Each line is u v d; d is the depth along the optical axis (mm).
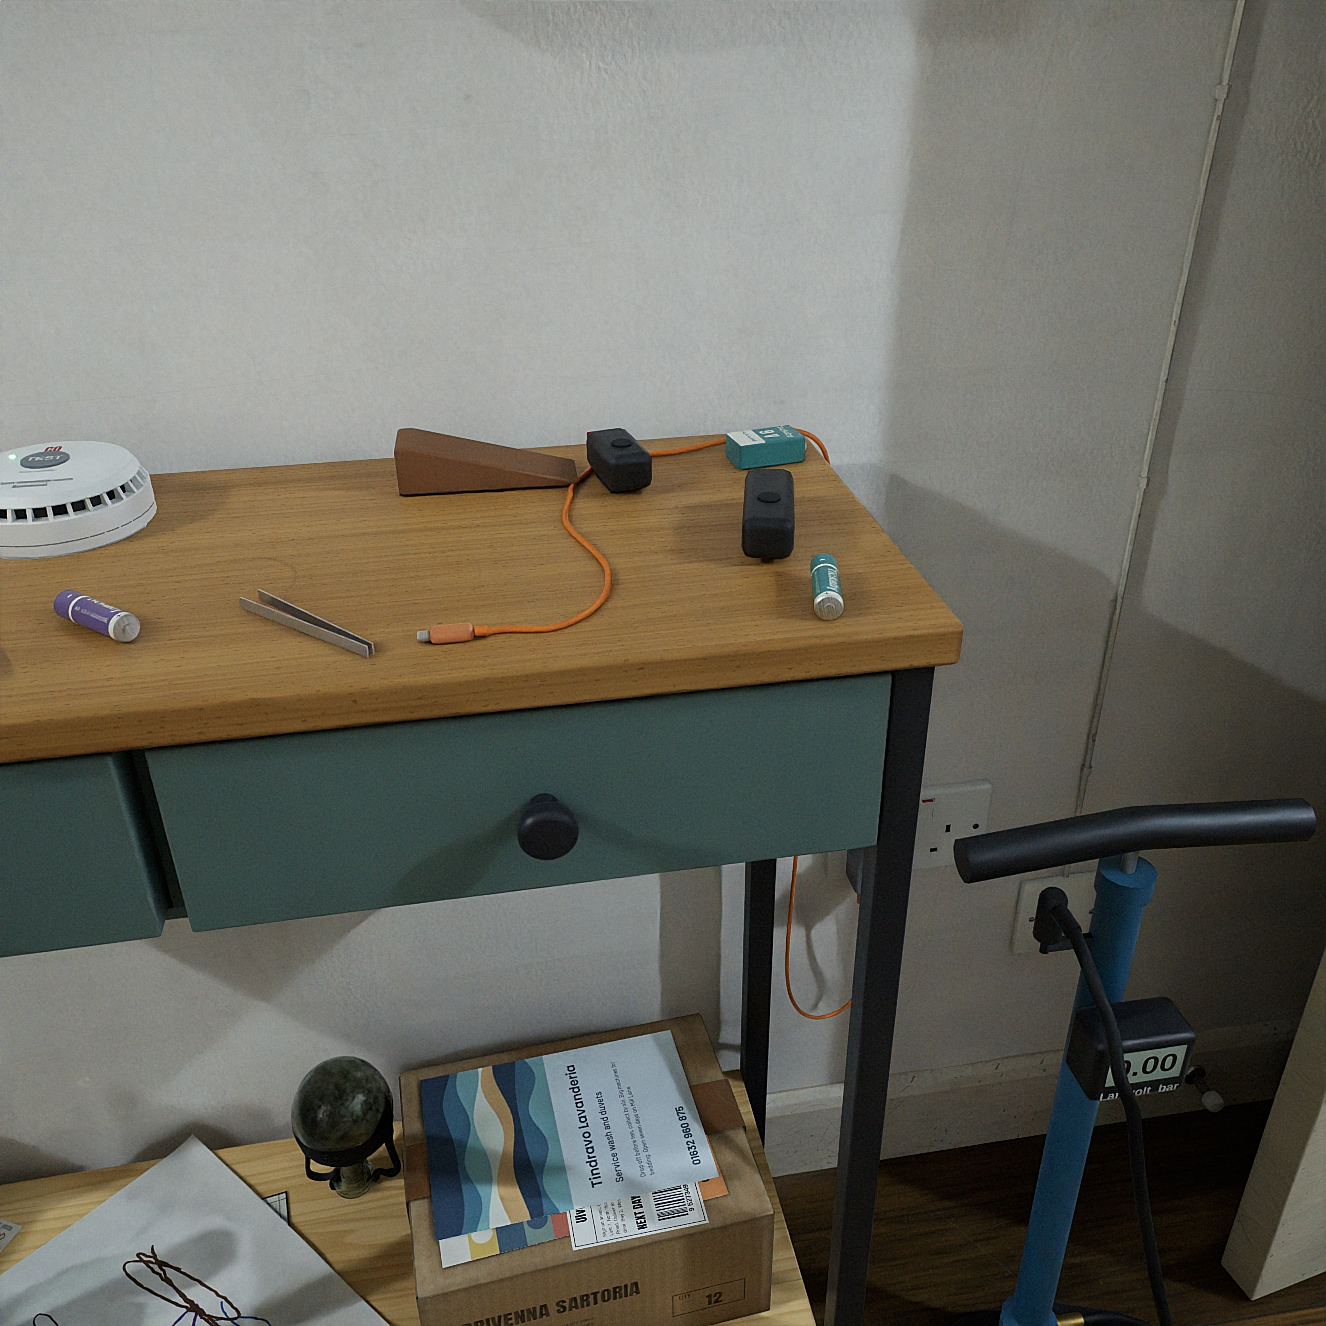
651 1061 1016
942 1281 1165
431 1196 909
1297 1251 1120
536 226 781
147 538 704
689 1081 1001
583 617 609
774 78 763
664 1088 992
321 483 775
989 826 1101
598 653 581
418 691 566
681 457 807
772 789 639
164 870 626
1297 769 1132
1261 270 883
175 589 647
